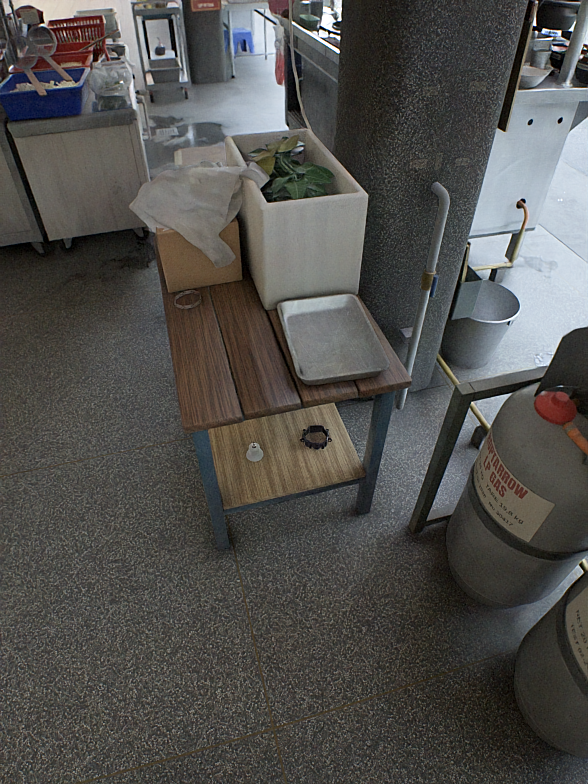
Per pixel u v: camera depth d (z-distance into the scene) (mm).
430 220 1380
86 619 1307
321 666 1231
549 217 2899
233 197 1236
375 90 1145
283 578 1392
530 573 1113
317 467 1388
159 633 1285
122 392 1894
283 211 1079
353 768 1079
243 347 1162
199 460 1139
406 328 1646
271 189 1144
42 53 2618
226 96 4560
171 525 1506
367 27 1109
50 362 2012
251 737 1122
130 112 2172
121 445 1718
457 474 1634
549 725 1008
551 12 2074
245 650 1258
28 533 1482
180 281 1298
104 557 1432
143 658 1242
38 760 1081
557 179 3289
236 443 1446
